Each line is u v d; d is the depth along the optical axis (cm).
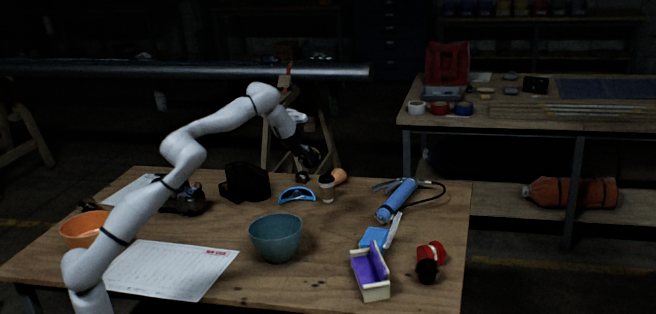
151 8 638.1
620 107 305.4
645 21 597.2
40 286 201.0
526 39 630.7
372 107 576.6
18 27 664.5
